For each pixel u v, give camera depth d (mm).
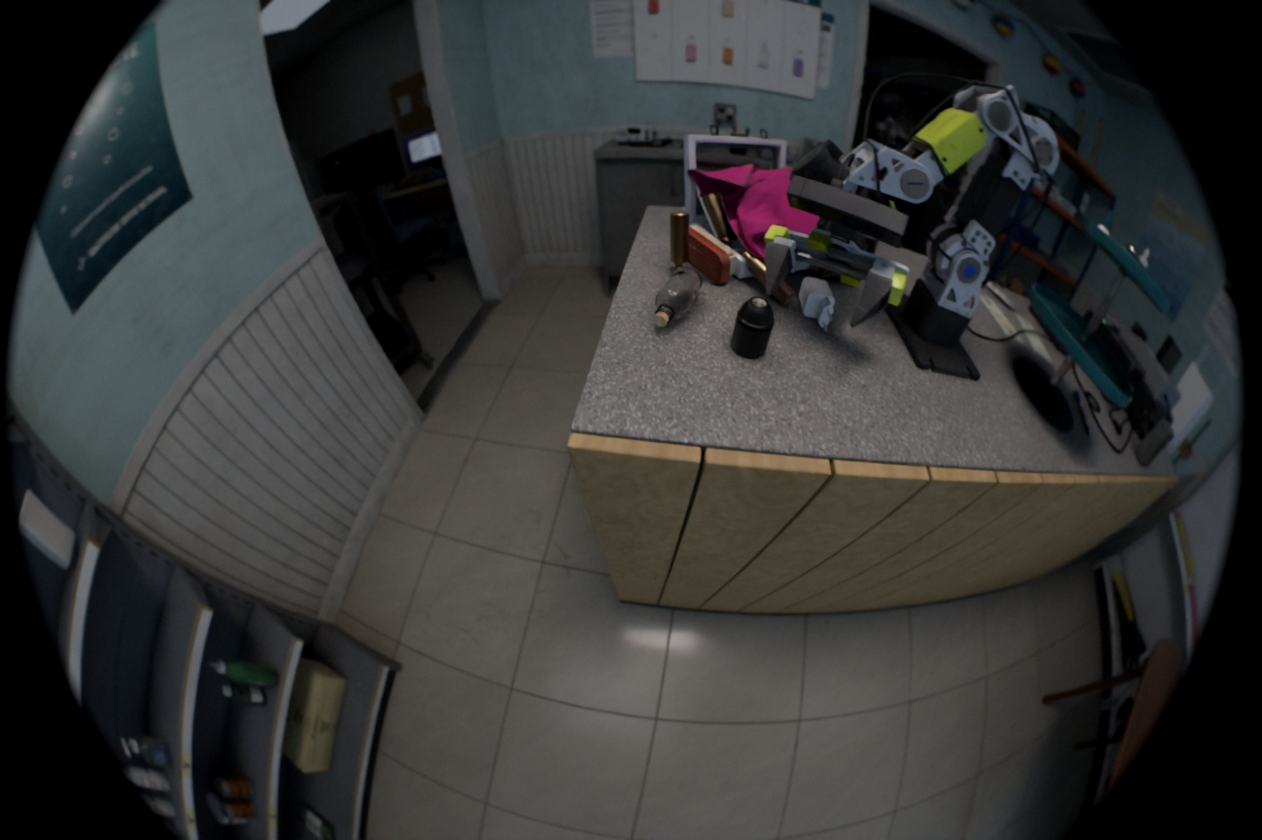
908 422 296
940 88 1824
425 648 910
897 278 273
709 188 490
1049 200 749
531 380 1689
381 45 1440
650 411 319
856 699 732
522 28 1123
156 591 225
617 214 1690
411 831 424
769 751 676
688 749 715
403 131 2187
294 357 799
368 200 1724
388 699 757
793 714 746
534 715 795
